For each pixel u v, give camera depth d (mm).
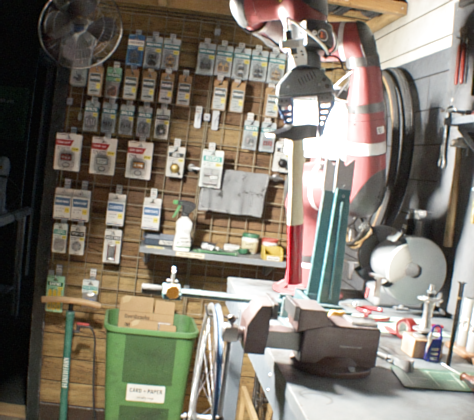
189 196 2997
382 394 1108
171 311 2947
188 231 2728
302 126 1283
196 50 2950
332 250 1557
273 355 1287
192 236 3011
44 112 6310
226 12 2939
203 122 2977
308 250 1944
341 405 1033
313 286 1688
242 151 3004
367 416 992
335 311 1473
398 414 1012
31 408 2982
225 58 2848
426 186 2161
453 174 1849
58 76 2883
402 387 1158
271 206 3038
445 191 1959
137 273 3000
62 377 2818
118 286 2996
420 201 2200
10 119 5179
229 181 2898
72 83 2818
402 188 2256
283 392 1138
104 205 2963
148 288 1582
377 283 1837
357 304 1846
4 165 4029
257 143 3007
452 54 1991
